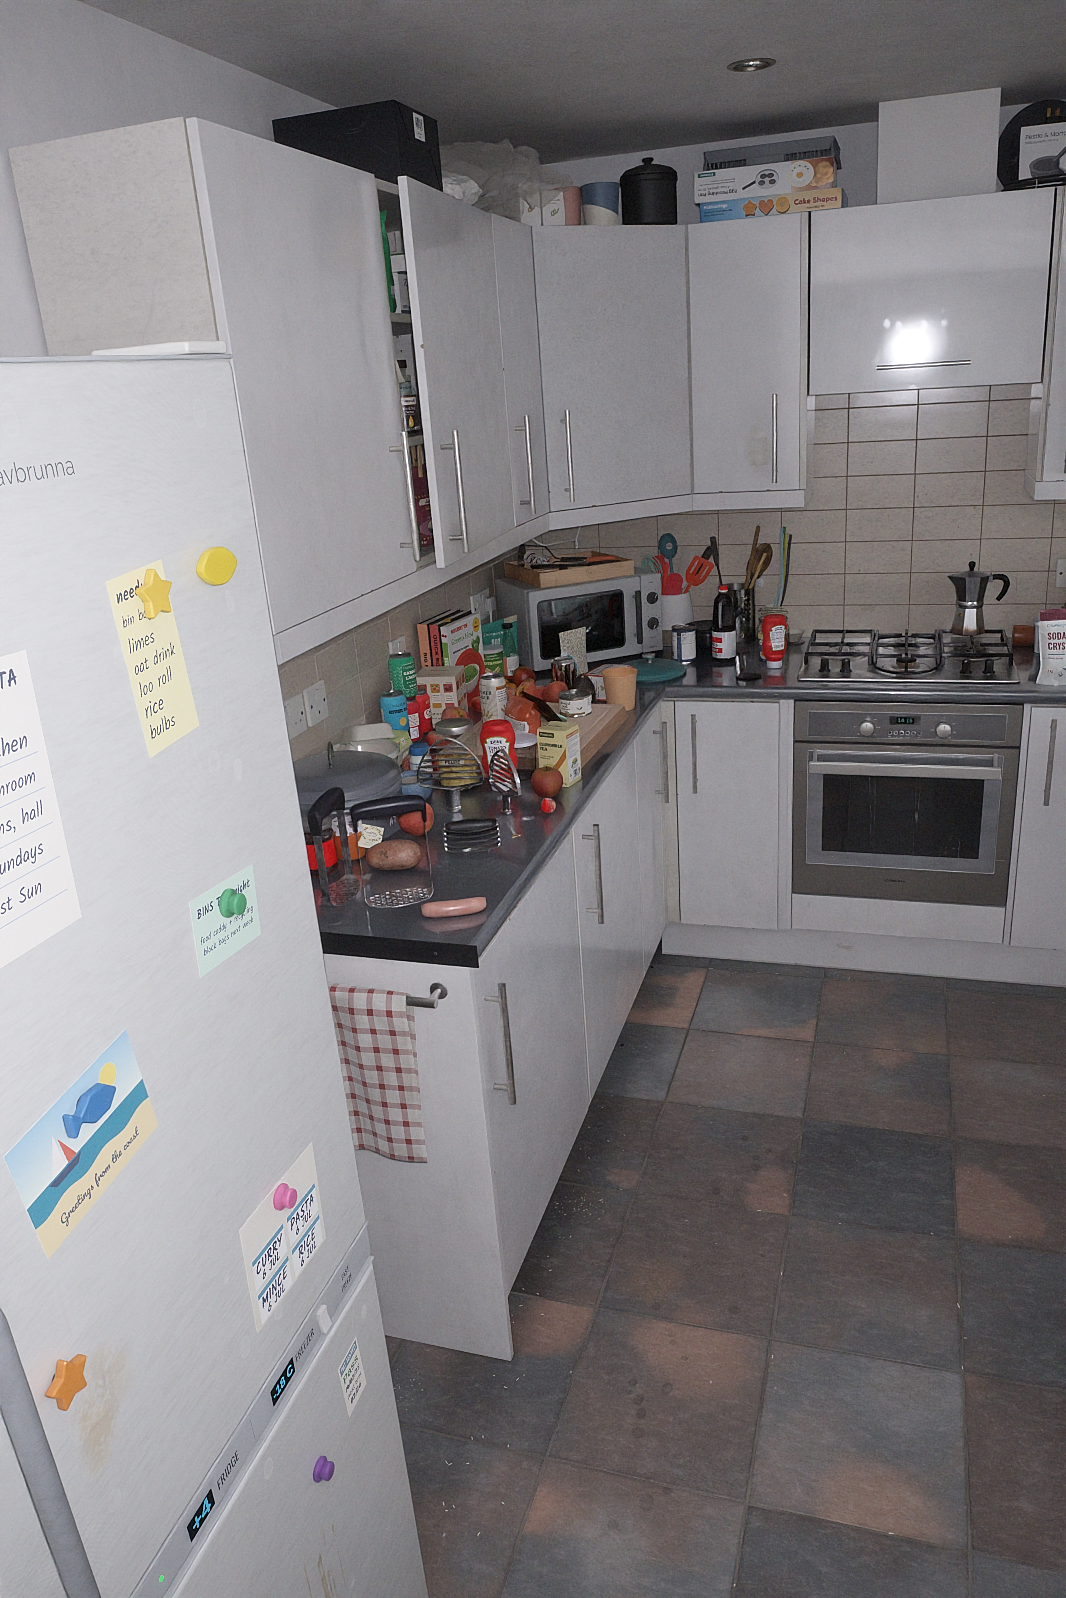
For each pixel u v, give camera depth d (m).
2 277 1.595
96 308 1.624
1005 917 3.147
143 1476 0.960
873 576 3.495
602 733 2.730
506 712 2.651
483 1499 1.860
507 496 2.717
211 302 1.571
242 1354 1.108
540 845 2.158
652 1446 1.932
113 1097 0.883
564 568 3.390
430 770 2.529
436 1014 1.869
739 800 3.257
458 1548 1.782
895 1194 2.475
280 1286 1.171
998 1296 2.184
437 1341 2.165
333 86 2.316
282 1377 1.192
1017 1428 1.909
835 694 3.041
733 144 3.181
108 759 0.882
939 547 3.405
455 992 1.841
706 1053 3.043
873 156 3.089
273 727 1.116
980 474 3.297
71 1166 0.858
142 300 1.598
